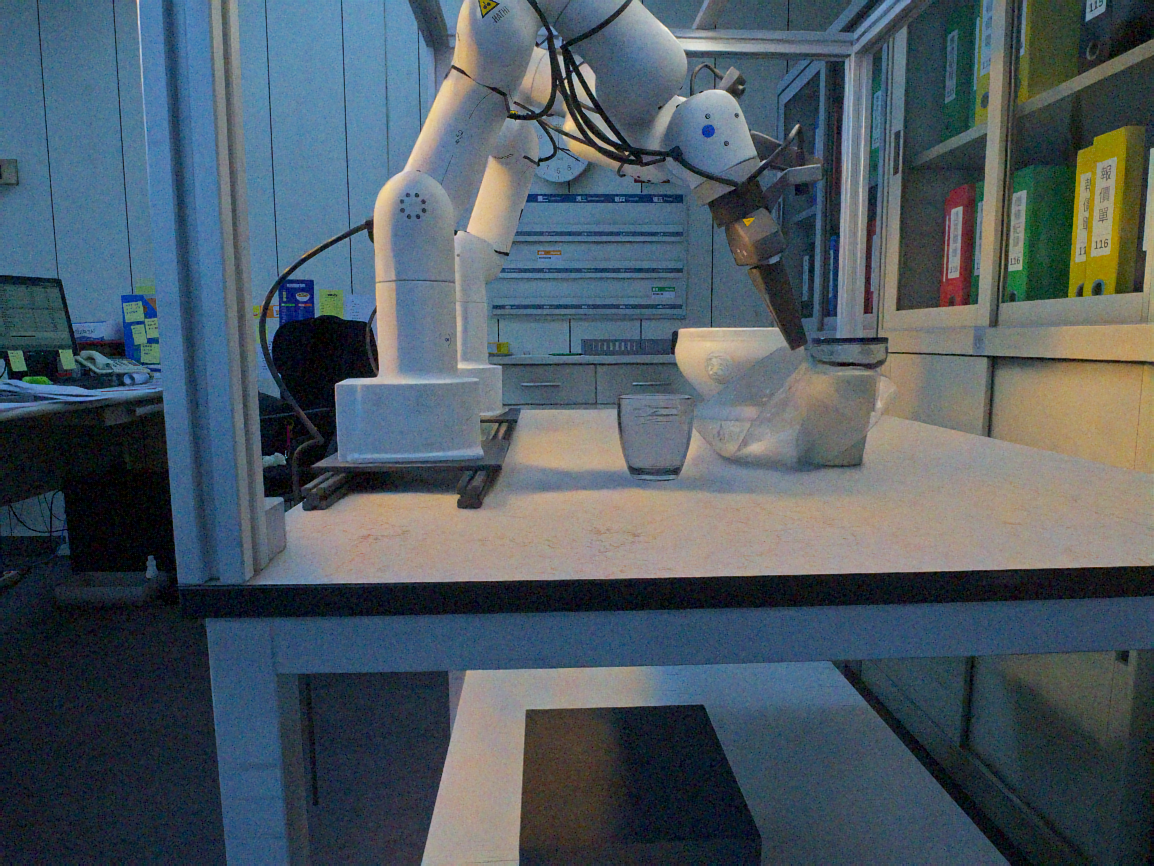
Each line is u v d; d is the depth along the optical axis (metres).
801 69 2.395
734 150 0.773
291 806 0.482
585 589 0.450
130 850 1.321
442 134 0.841
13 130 2.980
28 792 1.490
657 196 3.129
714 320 3.217
